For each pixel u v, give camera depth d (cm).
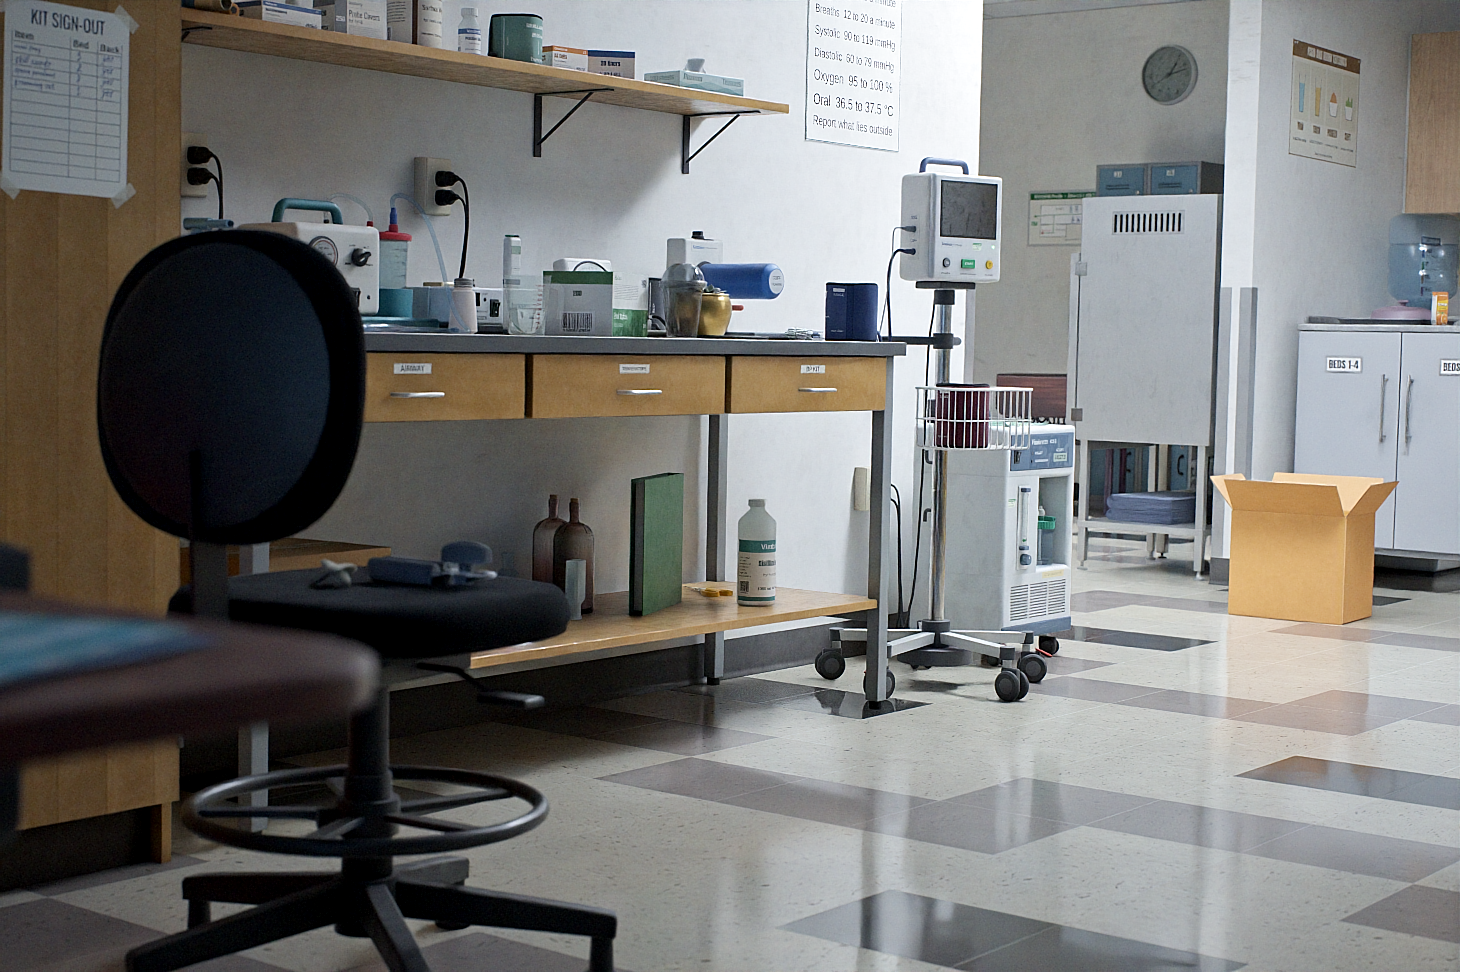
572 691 505.0
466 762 436.5
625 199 510.4
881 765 441.9
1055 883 348.1
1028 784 425.8
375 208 449.6
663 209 521.4
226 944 271.5
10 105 317.7
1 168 317.2
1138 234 810.0
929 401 540.6
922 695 530.1
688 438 533.6
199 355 256.5
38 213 322.4
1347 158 836.2
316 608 261.4
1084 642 630.0
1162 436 807.1
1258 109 772.9
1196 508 801.3
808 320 569.6
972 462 577.7
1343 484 711.8
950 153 618.2
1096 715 506.5
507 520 485.4
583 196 499.0
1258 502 692.1
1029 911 330.7
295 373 248.8
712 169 535.0
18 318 320.8
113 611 109.7
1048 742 471.0
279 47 413.3
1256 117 773.1
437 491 468.0
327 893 280.3
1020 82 1211.3
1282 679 567.1
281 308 250.2
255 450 251.7
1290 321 804.2
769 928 318.3
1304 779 436.1
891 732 479.3
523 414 406.7
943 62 612.8
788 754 451.6
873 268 591.5
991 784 425.1
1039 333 1210.0
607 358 424.2
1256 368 783.7
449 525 471.4
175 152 341.0
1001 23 1217.4
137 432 262.2
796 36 558.6
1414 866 364.4
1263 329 786.4
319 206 410.5
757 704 512.4
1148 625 671.1
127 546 338.1
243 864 350.0
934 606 543.0
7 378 319.9
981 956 306.0
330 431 248.0
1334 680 567.2
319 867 349.0
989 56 1223.1
